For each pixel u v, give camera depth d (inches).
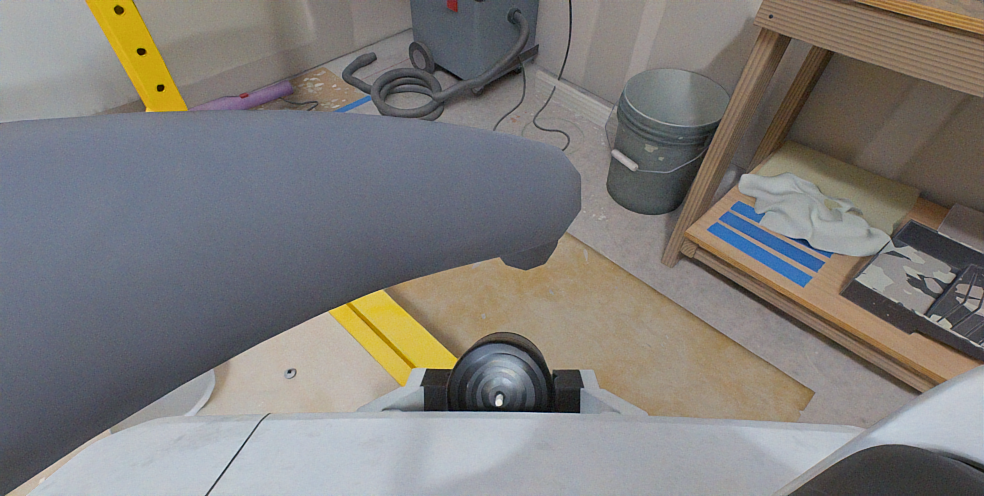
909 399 56.40
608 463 5.05
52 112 70.91
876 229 56.98
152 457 5.34
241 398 21.70
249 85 85.72
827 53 59.68
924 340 51.94
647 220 71.44
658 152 64.12
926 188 64.70
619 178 70.55
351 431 5.59
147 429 5.80
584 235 69.28
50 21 66.30
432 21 84.67
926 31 37.58
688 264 66.67
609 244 68.40
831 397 56.02
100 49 70.62
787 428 5.68
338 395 21.83
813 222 60.34
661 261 66.51
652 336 59.56
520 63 87.87
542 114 86.40
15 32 64.94
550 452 5.20
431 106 82.30
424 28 86.96
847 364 58.56
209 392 21.31
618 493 4.67
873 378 57.67
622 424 5.66
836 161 67.00
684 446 5.32
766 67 47.06
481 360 6.92
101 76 72.16
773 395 55.72
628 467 5.00
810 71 60.96
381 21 96.39
